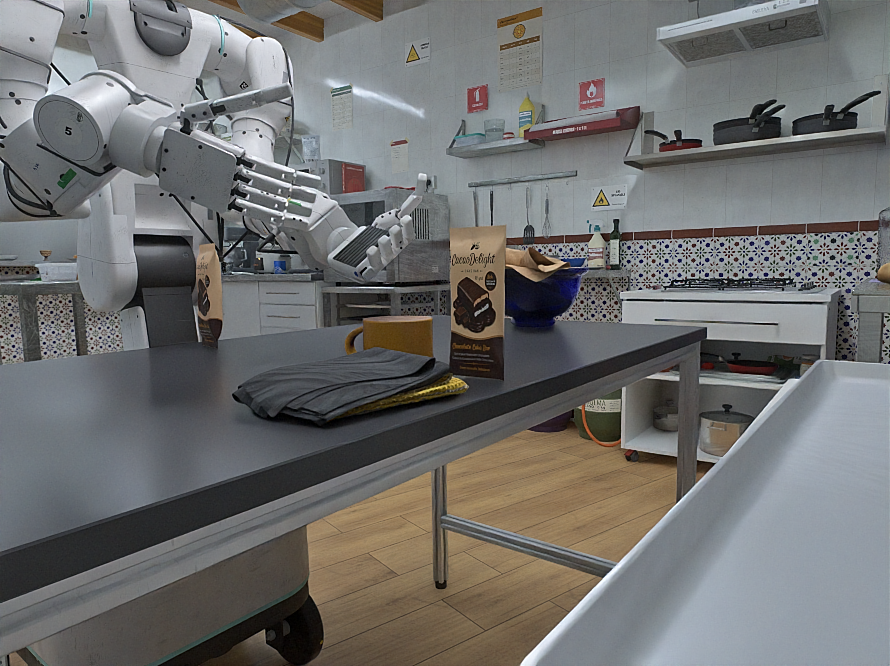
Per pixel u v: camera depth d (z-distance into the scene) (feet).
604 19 10.706
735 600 0.703
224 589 3.786
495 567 6.111
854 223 8.878
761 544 0.841
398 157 13.658
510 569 6.065
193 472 1.317
